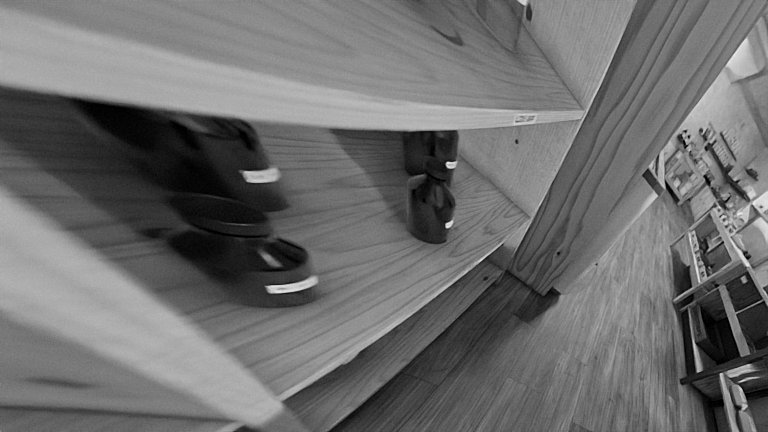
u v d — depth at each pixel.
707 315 2.563
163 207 0.345
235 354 0.313
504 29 0.404
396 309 0.417
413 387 0.715
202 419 0.289
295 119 0.149
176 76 0.123
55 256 0.135
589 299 1.540
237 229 0.265
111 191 0.335
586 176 0.792
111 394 0.232
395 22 0.224
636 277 2.247
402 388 0.699
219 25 0.137
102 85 0.117
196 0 0.137
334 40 0.173
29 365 0.190
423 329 0.705
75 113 0.306
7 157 0.321
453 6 0.318
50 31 0.108
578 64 0.535
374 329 0.387
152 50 0.118
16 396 0.241
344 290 0.389
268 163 0.355
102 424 0.271
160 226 0.337
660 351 1.891
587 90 0.559
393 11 0.230
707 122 7.821
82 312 0.153
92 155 0.344
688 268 3.937
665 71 0.600
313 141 0.473
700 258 2.789
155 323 0.173
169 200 0.250
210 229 0.262
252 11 0.150
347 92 0.159
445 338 0.830
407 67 0.207
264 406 0.302
